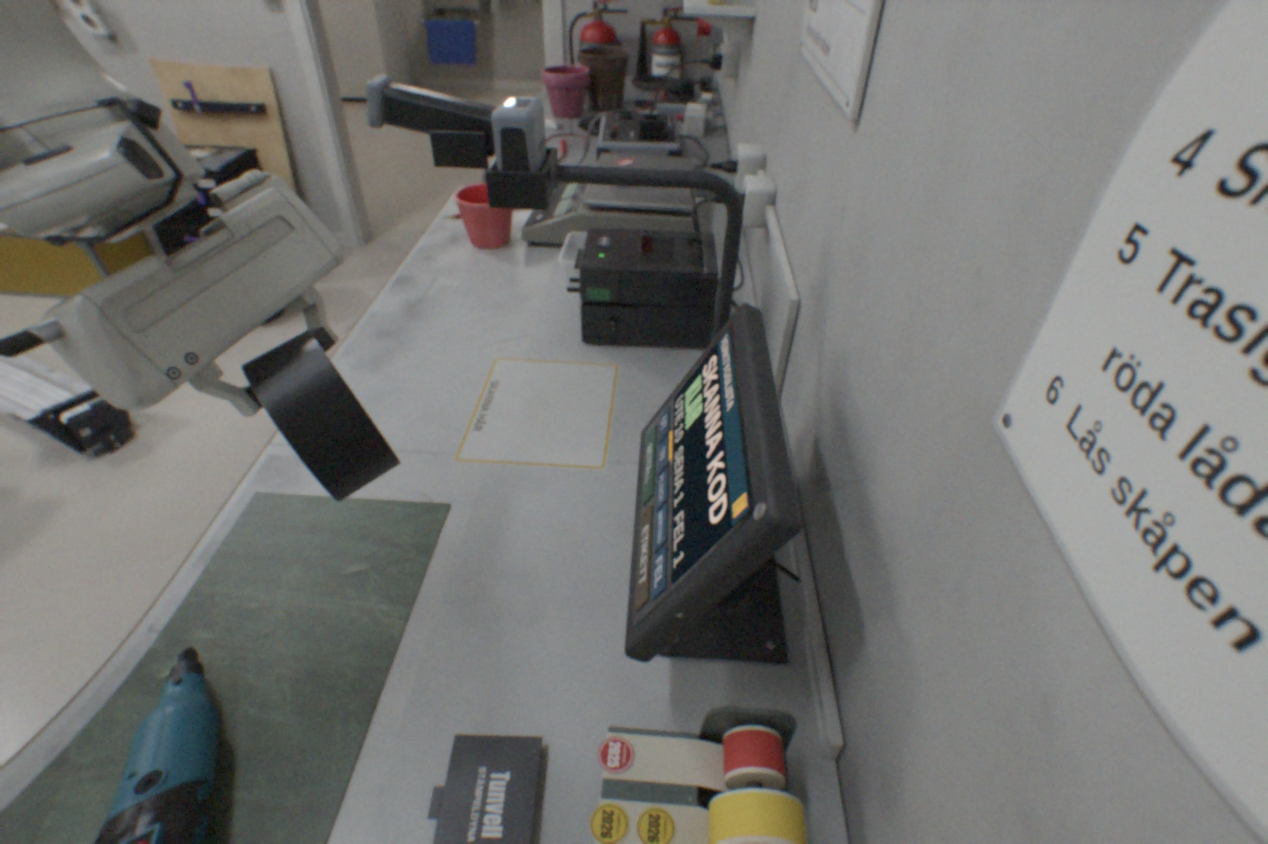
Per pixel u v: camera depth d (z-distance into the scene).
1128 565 0.214
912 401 0.425
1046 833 0.262
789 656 0.606
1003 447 0.311
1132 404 0.216
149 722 0.493
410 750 0.530
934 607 0.375
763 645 0.607
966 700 0.330
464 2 5.044
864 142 0.558
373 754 0.526
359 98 5.489
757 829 0.418
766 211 0.994
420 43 5.615
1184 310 0.198
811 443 0.685
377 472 0.470
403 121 0.637
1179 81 0.210
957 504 0.355
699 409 0.577
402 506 0.735
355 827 0.484
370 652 0.596
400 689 0.571
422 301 1.094
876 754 0.449
